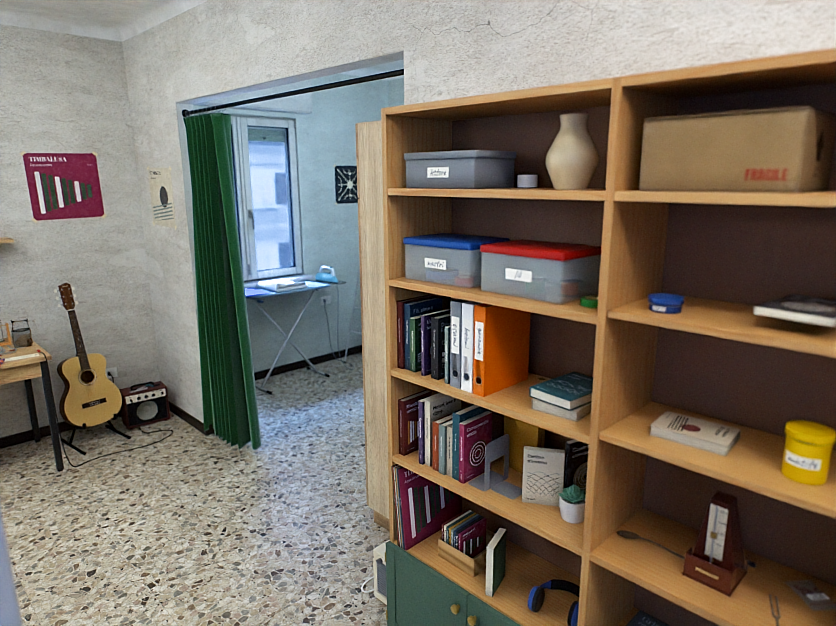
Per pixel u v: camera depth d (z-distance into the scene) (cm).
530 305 156.7
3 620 101.4
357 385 513.4
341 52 245.0
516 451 198.4
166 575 268.9
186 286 400.0
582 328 181.8
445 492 226.7
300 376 537.6
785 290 140.3
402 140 191.1
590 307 151.9
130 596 255.5
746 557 153.9
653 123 129.3
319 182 543.6
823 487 121.6
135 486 346.9
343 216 569.0
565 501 171.4
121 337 441.5
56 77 386.8
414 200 199.1
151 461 377.5
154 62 378.2
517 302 159.7
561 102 156.4
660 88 132.5
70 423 391.0
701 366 157.6
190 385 423.8
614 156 133.0
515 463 199.7
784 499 119.7
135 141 423.1
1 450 394.2
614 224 137.1
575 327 183.6
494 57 191.0
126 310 441.0
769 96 136.2
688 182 126.1
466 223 208.7
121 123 418.6
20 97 374.9
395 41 221.7
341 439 407.6
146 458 381.6
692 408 161.2
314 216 545.6
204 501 330.3
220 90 322.9
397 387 207.5
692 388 160.3
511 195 155.3
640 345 157.9
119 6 351.1
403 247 198.9
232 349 370.6
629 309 141.7
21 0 338.2
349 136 559.2
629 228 142.8
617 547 158.3
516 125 187.0
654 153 130.3
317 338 570.0
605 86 131.9
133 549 287.9
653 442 142.6
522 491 179.9
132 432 420.9
